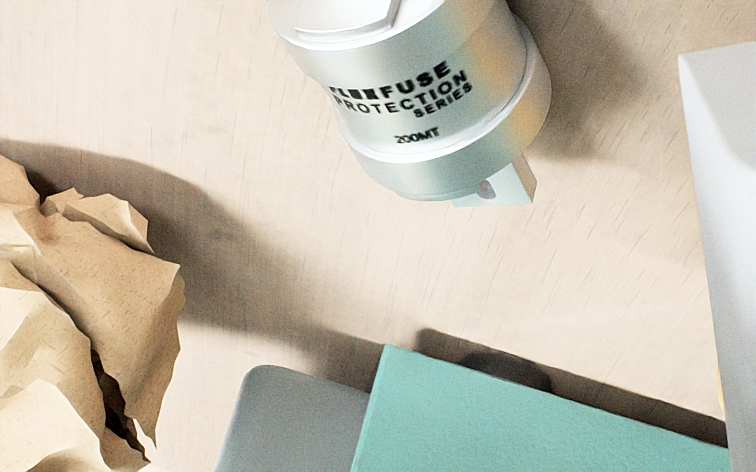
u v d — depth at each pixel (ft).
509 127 0.620
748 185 0.295
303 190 0.829
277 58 0.738
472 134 0.617
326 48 0.575
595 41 0.674
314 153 0.797
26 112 0.829
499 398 0.895
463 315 0.900
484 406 0.890
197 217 0.878
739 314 0.332
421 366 0.895
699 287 0.817
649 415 0.948
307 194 0.831
